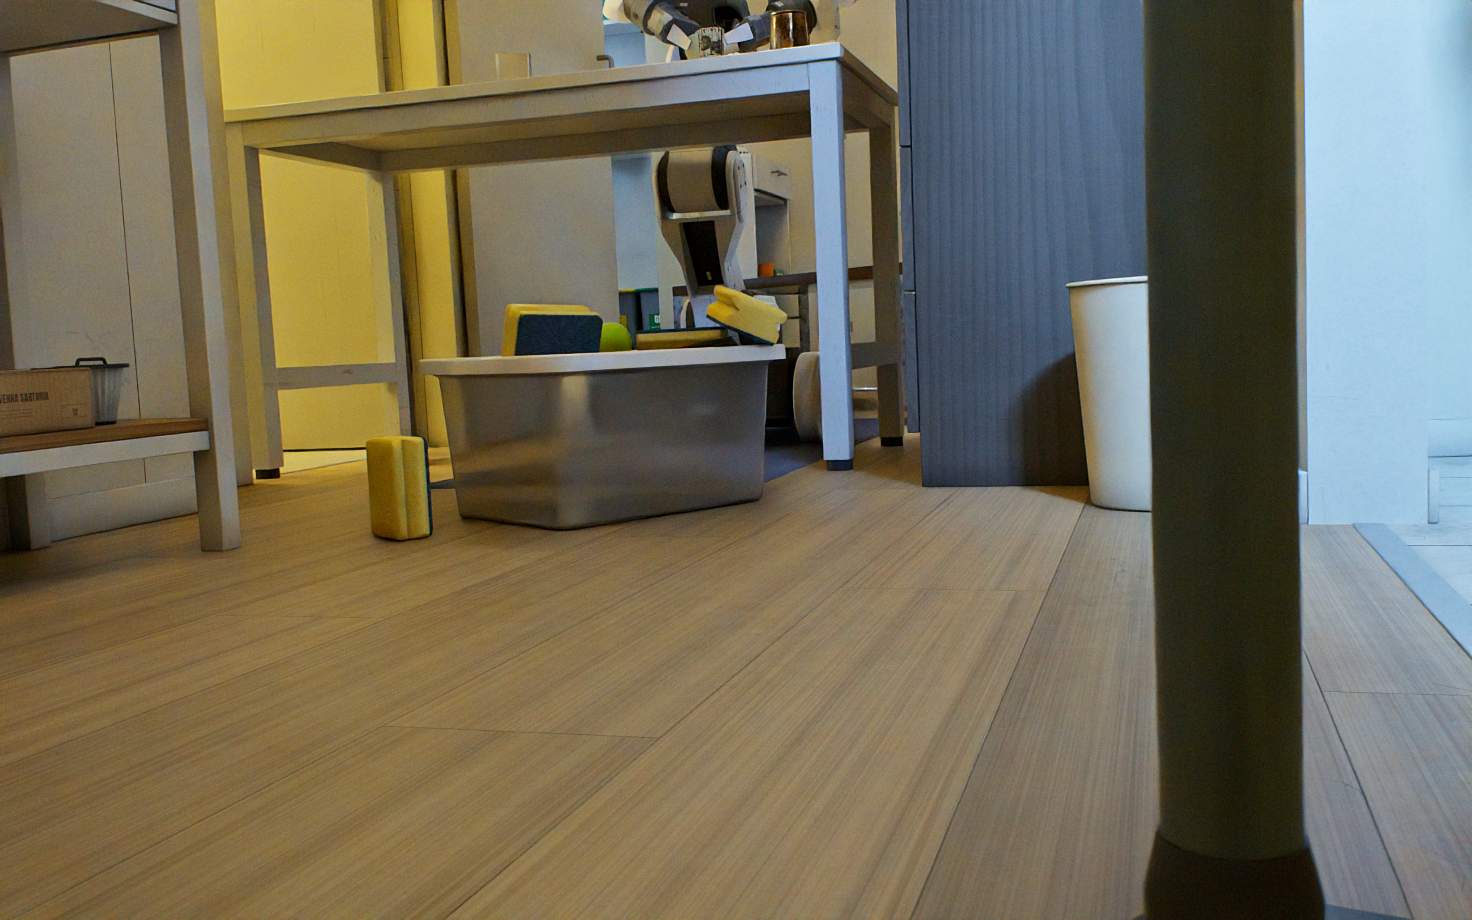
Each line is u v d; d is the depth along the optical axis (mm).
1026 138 1973
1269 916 315
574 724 853
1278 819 317
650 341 1941
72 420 1511
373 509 1762
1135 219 1938
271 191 3443
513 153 3037
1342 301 1502
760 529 1686
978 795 692
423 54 3354
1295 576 317
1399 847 602
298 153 2843
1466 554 1304
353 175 3396
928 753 763
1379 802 659
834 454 2372
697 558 1482
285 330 3471
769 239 5696
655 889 592
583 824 676
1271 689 314
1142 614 1102
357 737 850
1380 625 1028
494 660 1040
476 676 992
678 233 3043
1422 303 1478
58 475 1914
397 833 677
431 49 3346
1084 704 849
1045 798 684
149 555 1713
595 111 2448
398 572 1485
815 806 686
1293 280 312
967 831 644
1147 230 323
